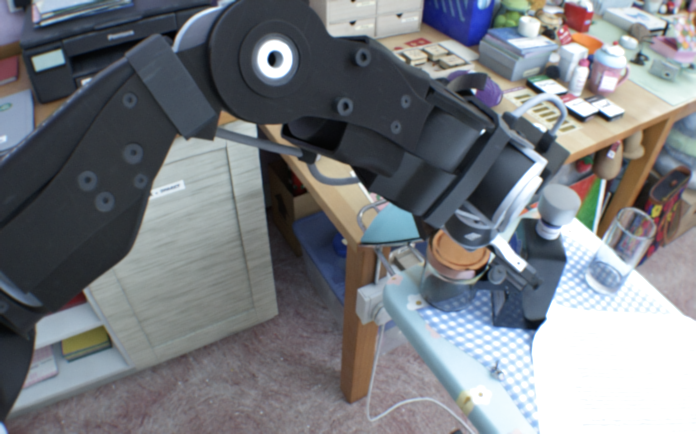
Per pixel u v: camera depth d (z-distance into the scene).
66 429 1.213
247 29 0.189
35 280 0.176
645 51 1.563
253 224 1.160
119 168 0.184
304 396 1.354
